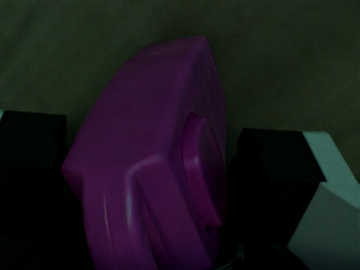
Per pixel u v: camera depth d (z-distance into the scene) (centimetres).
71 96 14.5
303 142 8.6
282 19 12.3
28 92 14.6
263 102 13.9
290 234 8.6
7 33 13.4
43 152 7.4
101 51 13.4
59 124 8.1
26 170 7.2
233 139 14.8
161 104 8.1
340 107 13.7
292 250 8.7
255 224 8.4
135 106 8.2
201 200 8.2
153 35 13.0
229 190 9.6
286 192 7.9
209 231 9.2
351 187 7.7
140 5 12.5
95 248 6.8
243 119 14.3
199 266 8.3
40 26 13.2
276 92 13.6
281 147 8.4
